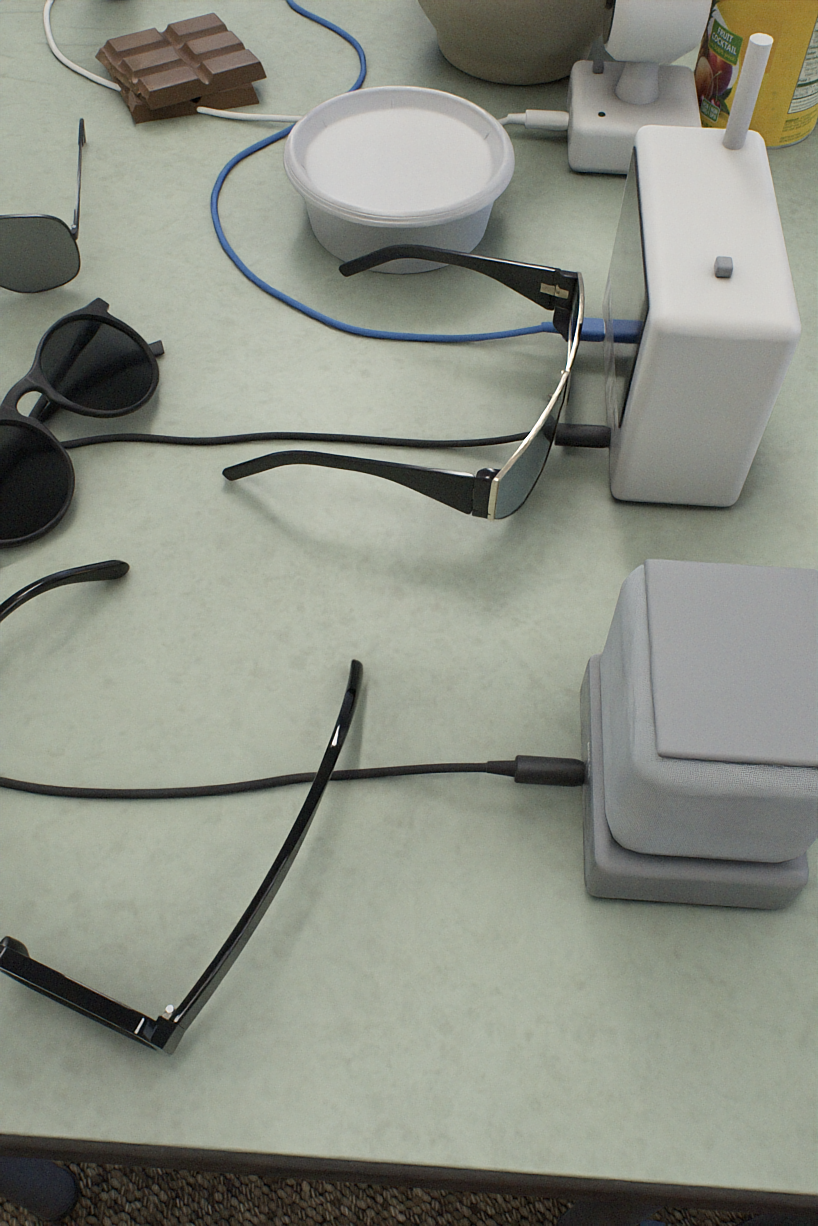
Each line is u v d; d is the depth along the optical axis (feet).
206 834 1.277
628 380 1.439
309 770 1.327
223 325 1.778
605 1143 1.098
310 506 1.564
